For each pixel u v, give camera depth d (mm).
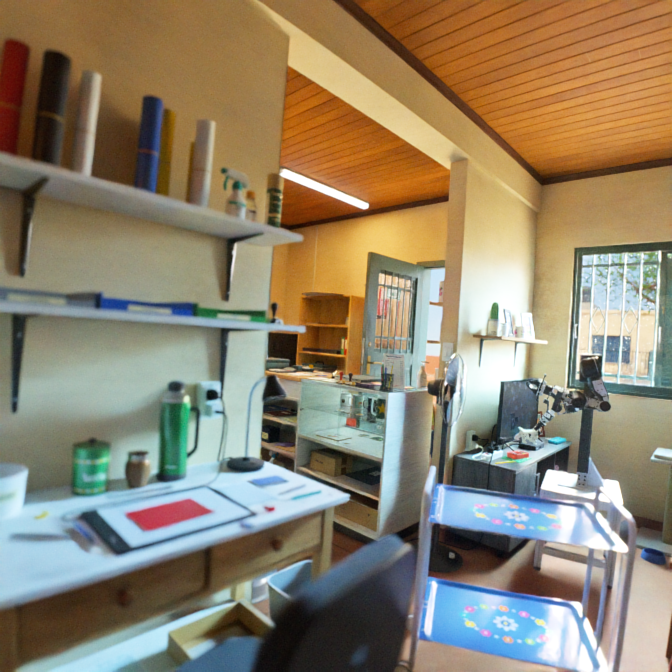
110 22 1186
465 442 2845
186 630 1286
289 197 4621
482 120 2715
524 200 3369
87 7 1138
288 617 534
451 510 1594
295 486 1319
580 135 2799
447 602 1692
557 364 3474
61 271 1142
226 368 1536
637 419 3065
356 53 1862
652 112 2427
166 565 902
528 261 3528
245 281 1577
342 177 3936
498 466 2521
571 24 1813
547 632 1516
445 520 1498
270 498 1205
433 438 2965
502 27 1883
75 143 1049
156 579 886
